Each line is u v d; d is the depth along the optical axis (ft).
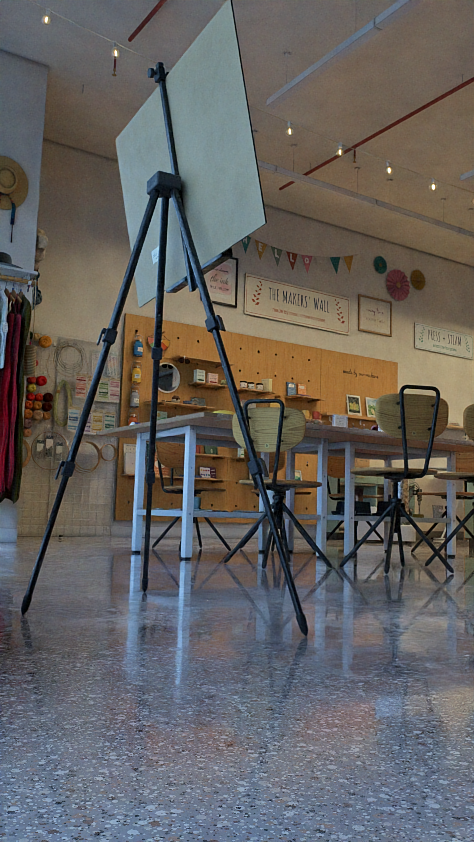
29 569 10.438
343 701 3.551
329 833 2.066
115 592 7.906
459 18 17.116
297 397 27.237
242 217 6.253
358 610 6.998
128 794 2.308
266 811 2.208
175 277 7.407
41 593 7.602
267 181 25.942
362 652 4.846
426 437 12.014
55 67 19.523
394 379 30.479
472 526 22.950
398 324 31.148
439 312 32.586
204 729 3.028
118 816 2.139
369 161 24.242
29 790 2.314
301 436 12.129
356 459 28.117
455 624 6.244
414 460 30.944
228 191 6.404
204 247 6.852
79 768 2.526
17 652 4.500
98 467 23.401
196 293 25.925
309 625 5.964
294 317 28.096
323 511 15.269
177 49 18.617
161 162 7.433
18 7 17.181
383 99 20.589
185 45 18.446
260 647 4.923
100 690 3.625
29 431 22.013
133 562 12.454
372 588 9.173
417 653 4.862
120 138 8.229
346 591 8.722
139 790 2.345
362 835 2.059
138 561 12.730
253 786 2.409
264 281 27.485
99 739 2.853
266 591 8.467
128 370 24.056
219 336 6.363
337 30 17.694
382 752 2.795
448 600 8.061
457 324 33.157
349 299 29.690
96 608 6.596
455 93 20.178
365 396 29.529
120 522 23.635
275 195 27.070
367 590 8.908
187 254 7.066
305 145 23.317
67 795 2.284
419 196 26.774
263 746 2.829
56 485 22.617
